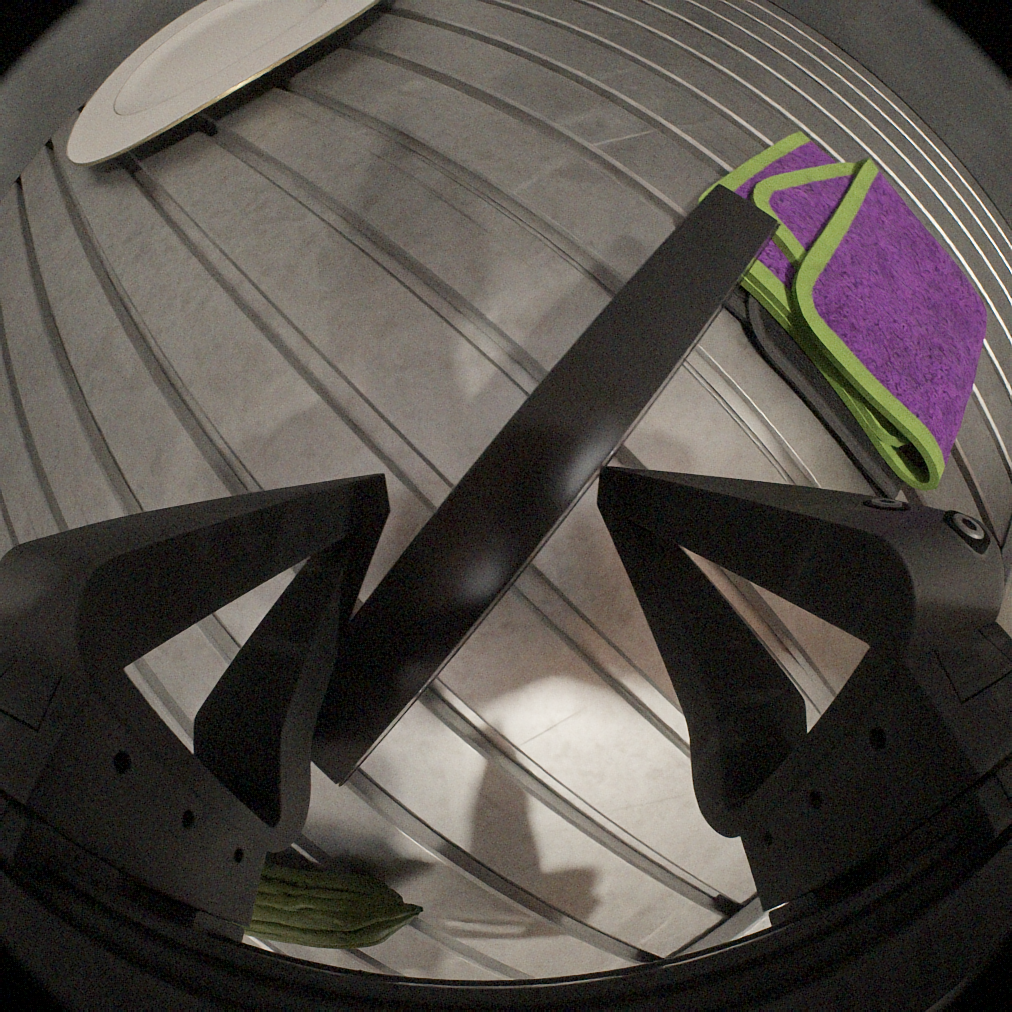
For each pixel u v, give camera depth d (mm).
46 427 133
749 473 132
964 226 139
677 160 137
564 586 131
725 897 137
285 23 134
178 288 135
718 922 125
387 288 134
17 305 136
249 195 136
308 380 134
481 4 142
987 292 137
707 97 140
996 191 130
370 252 147
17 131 104
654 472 78
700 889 138
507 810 128
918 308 109
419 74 149
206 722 51
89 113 123
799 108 140
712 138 137
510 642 130
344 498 75
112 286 146
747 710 52
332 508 70
